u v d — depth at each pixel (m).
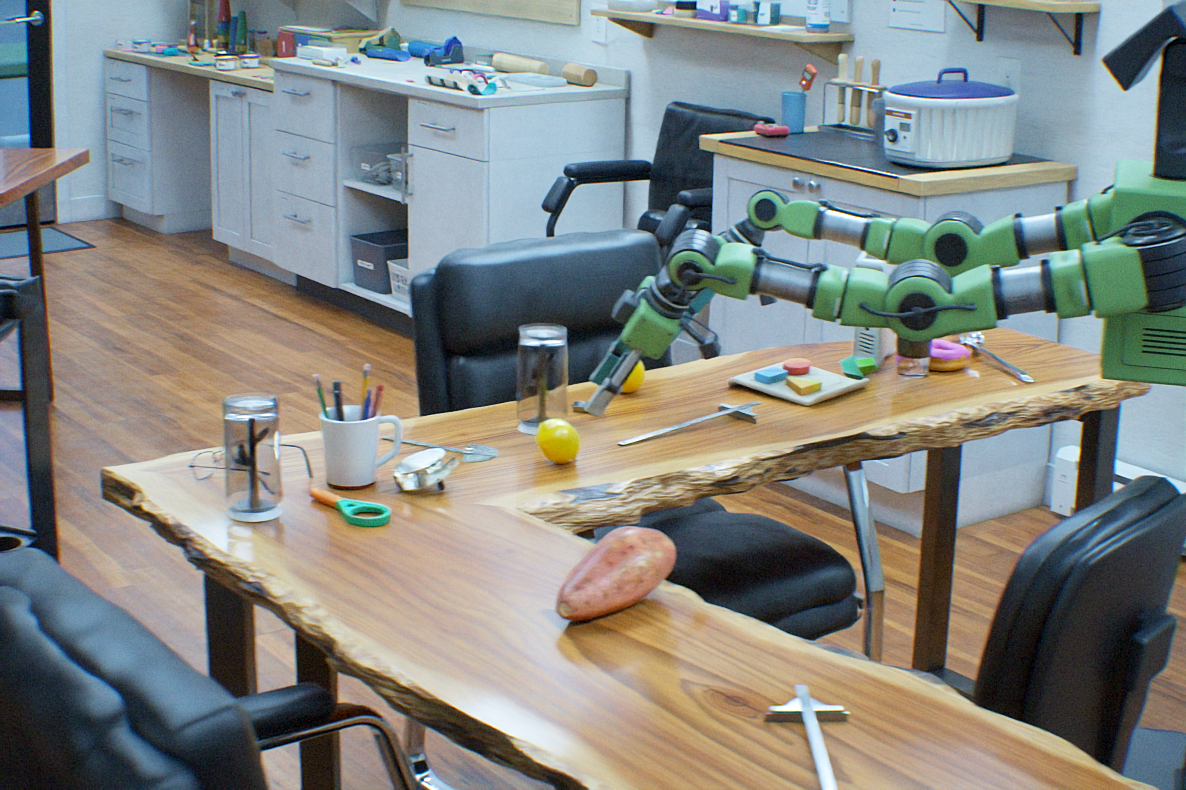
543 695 2.056
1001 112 4.730
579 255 3.433
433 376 3.336
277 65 7.122
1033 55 4.918
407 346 6.627
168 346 6.576
